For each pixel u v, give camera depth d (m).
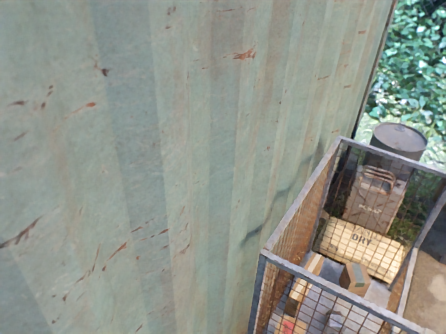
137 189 0.640
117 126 0.549
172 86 0.582
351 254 2.449
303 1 0.950
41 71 0.400
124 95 0.526
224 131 0.851
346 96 2.098
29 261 0.452
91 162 0.533
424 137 2.712
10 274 0.440
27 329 0.509
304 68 1.239
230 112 0.827
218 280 1.227
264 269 1.314
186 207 0.783
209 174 0.907
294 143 1.448
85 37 0.447
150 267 0.784
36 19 0.384
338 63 1.705
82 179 0.529
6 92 0.351
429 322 2.207
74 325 0.582
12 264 0.434
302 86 1.284
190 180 0.796
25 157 0.395
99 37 0.463
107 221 0.616
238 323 1.832
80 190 0.525
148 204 0.675
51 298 0.512
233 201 1.032
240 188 1.044
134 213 0.669
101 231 0.612
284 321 1.901
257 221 1.388
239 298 1.679
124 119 0.548
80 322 0.593
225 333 1.535
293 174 1.584
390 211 2.594
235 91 0.800
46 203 0.443
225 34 0.706
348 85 2.050
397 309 1.701
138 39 0.491
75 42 0.437
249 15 0.721
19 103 0.367
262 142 1.143
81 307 0.581
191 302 1.027
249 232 1.402
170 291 0.878
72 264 0.525
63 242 0.493
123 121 0.549
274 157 1.233
